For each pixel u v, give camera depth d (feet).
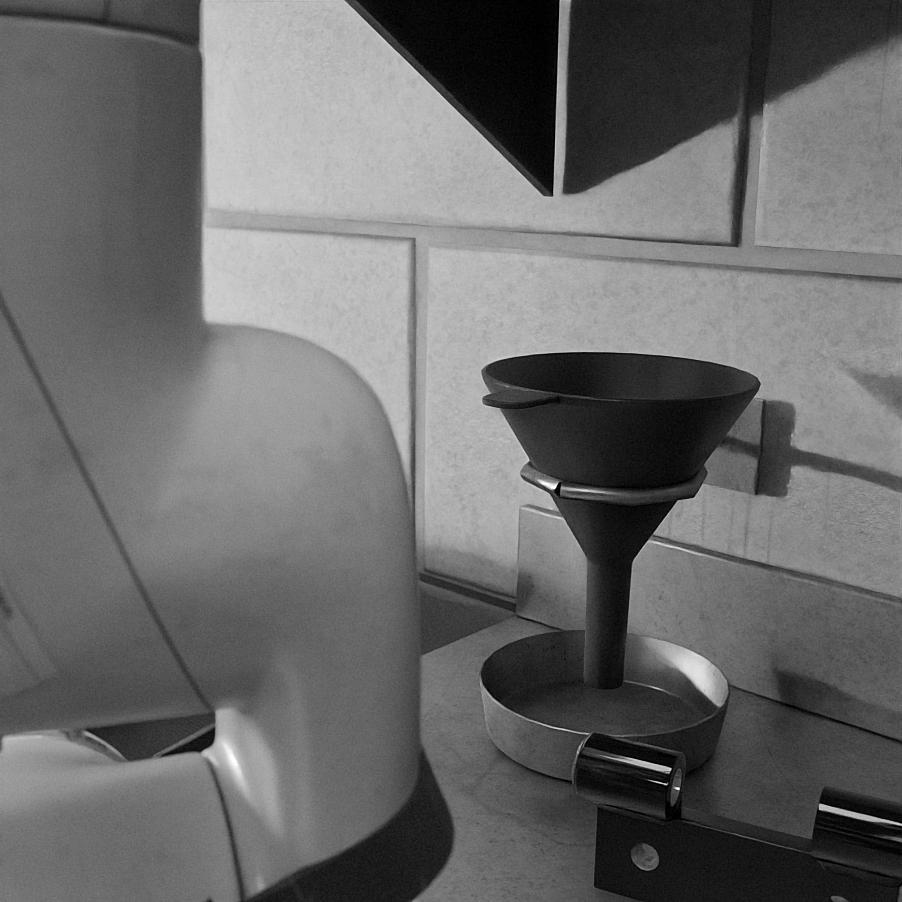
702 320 1.990
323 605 0.728
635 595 2.127
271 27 2.589
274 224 2.706
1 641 0.658
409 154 2.376
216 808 0.822
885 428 1.807
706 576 2.019
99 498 0.661
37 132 0.612
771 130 1.849
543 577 2.266
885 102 1.721
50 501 0.649
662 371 1.883
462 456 2.412
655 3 1.950
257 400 0.725
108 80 0.632
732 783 1.702
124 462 0.668
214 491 0.692
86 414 0.653
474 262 2.304
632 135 2.023
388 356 2.514
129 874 0.756
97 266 0.646
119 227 0.653
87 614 0.669
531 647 1.995
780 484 1.944
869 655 1.839
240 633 0.713
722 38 1.880
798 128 1.818
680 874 1.387
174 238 0.694
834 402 1.856
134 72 0.644
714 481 2.000
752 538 1.996
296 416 0.732
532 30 2.009
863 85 1.739
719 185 1.929
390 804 0.790
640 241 2.060
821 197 1.812
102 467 0.661
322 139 2.538
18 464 0.640
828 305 1.836
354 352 2.583
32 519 0.647
